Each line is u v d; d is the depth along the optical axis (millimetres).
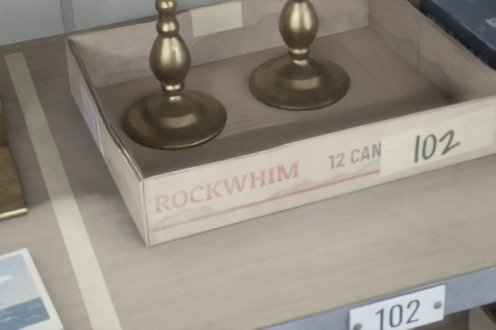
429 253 768
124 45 981
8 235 817
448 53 921
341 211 816
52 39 1083
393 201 822
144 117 918
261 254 779
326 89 942
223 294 746
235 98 957
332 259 770
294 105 931
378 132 814
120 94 975
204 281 758
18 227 825
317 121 917
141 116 921
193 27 994
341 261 767
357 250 776
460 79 906
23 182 875
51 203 848
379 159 827
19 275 762
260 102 949
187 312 733
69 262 786
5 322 722
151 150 895
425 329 1246
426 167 846
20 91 998
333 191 826
